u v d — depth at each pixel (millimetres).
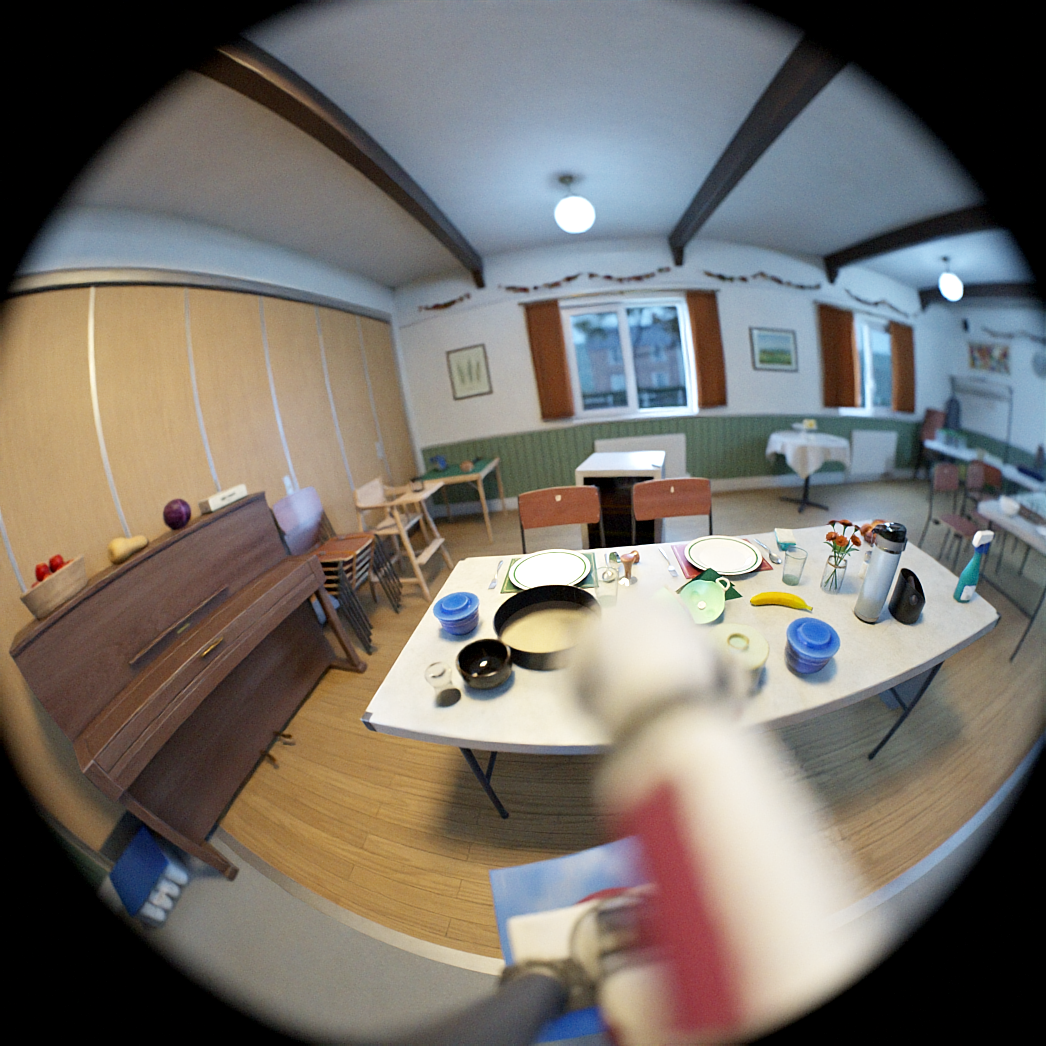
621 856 352
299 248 1682
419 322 3315
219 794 726
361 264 2365
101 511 671
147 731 452
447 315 3260
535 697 618
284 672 1354
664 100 672
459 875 680
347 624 2188
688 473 3517
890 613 505
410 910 539
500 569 1150
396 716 597
